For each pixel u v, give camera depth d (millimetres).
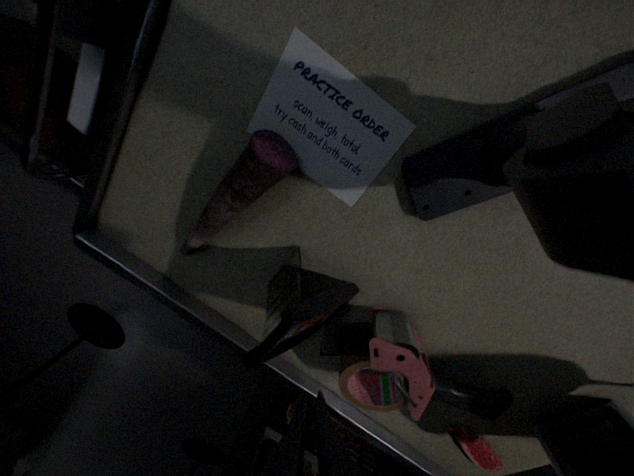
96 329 1835
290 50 223
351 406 436
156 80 252
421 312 327
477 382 366
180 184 300
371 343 284
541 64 201
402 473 1681
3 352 2300
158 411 2329
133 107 268
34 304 1892
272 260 328
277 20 215
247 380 1890
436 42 205
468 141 223
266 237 314
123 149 292
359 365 310
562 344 314
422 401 312
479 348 338
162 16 228
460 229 270
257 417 1425
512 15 191
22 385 1460
